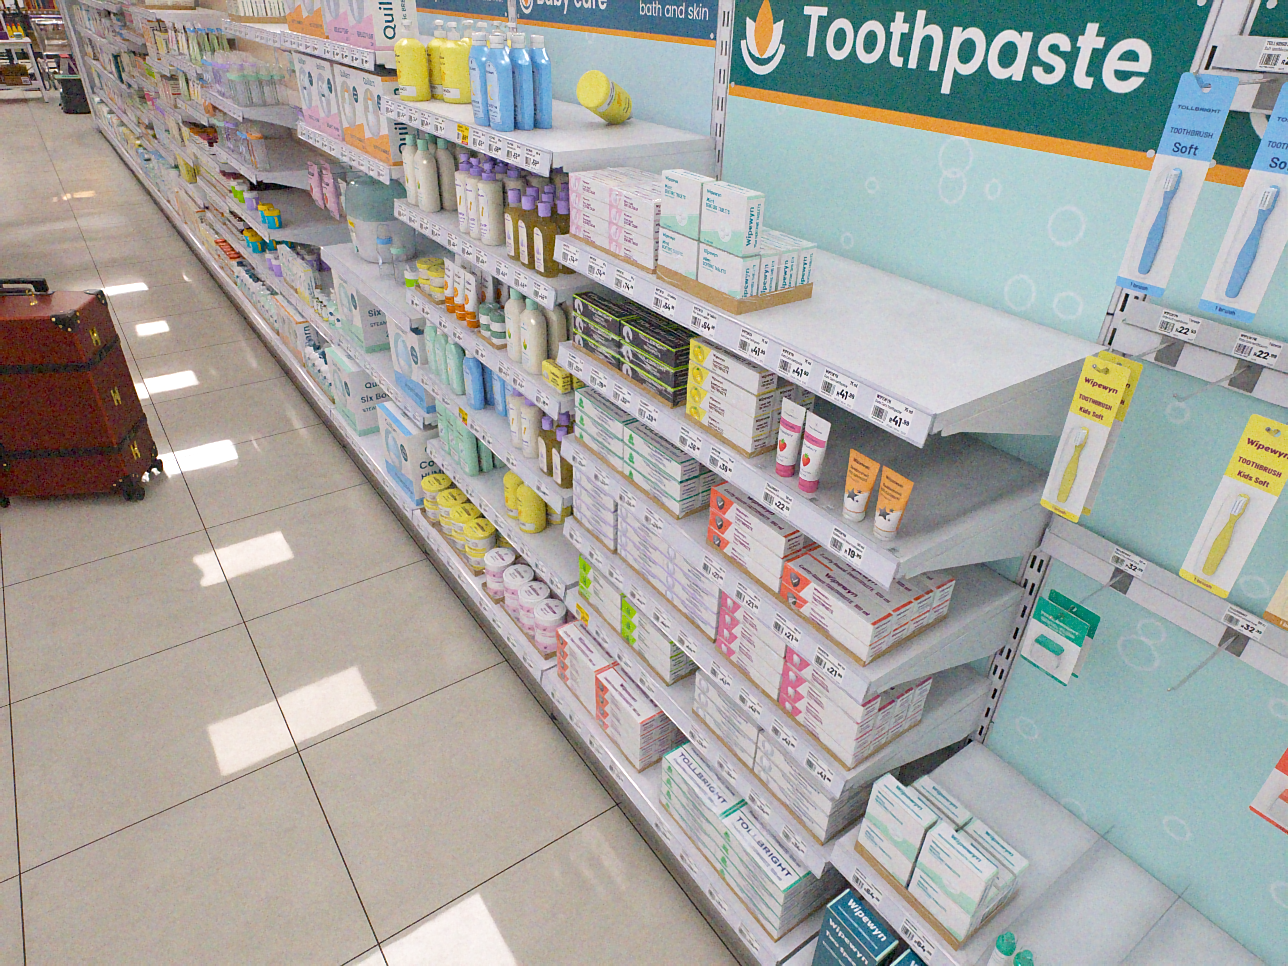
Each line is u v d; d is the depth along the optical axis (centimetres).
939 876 120.4
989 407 101.6
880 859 130.7
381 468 294.8
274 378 400.7
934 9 121.3
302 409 373.3
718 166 170.0
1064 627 112.6
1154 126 102.1
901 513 107.7
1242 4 91.6
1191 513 112.0
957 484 123.8
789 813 149.3
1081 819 142.0
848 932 130.5
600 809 198.0
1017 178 118.4
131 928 170.2
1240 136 95.2
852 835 138.0
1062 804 144.4
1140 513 117.8
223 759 207.2
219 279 507.3
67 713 218.4
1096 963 121.0
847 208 145.4
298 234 380.6
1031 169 116.4
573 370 164.0
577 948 169.5
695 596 156.1
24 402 277.7
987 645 139.0
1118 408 100.8
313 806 196.3
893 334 116.3
